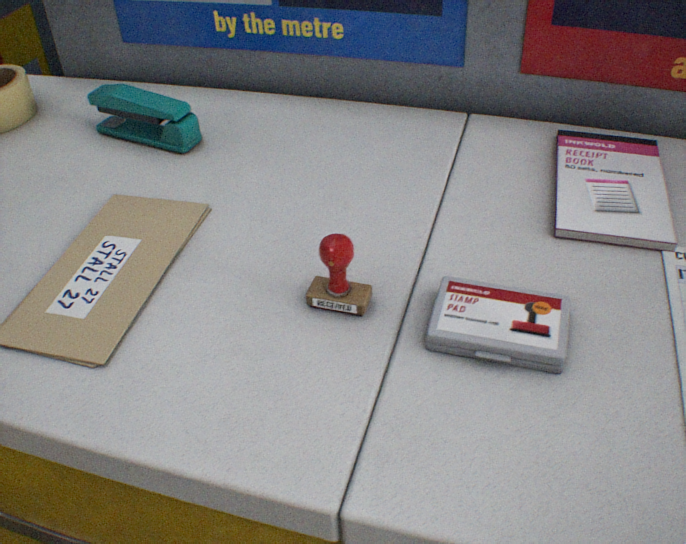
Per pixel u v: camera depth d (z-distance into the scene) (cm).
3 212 63.4
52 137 74.4
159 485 42.9
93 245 57.9
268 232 58.9
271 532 47.0
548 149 67.5
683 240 55.6
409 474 40.1
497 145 68.5
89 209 63.0
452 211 60.1
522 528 37.0
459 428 42.4
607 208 57.8
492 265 54.3
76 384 46.5
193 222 59.7
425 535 37.2
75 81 85.8
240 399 45.0
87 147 72.1
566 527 36.9
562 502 38.1
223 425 43.4
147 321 51.1
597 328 48.4
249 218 60.6
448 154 67.5
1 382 46.9
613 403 43.2
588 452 40.5
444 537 37.0
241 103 78.1
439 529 37.3
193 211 61.0
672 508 37.2
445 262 54.8
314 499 39.1
